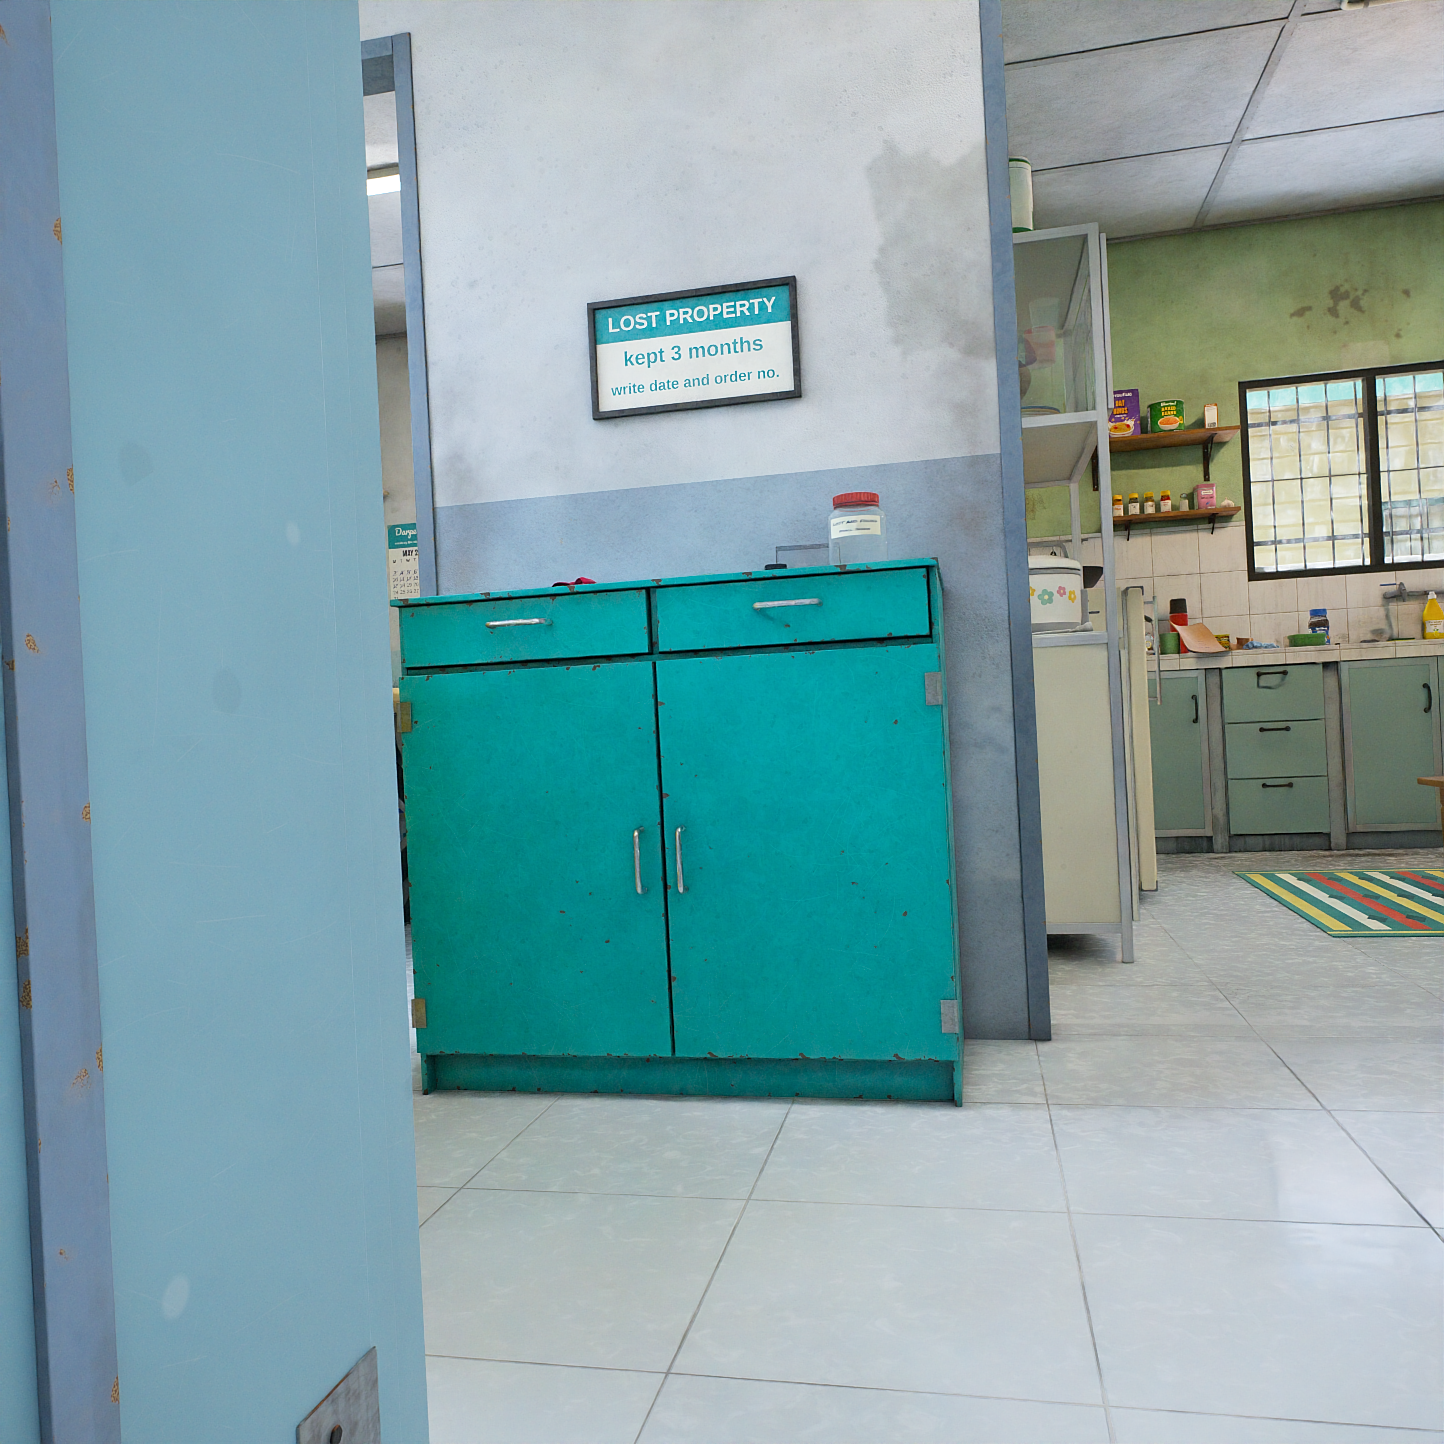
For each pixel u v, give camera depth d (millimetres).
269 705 381
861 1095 1856
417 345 2385
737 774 1846
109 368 316
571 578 2324
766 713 1834
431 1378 1103
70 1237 284
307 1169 390
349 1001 421
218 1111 346
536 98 2328
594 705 1896
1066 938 3079
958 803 2165
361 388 539
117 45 326
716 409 2256
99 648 308
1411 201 4954
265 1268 365
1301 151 4477
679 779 1866
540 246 2330
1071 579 2957
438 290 2379
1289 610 5095
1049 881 2794
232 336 371
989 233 2141
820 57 2205
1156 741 4700
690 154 2261
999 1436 972
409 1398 538
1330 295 5052
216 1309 341
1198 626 4857
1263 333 5112
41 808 281
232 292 372
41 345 288
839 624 1809
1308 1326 1119
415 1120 1858
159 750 329
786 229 2222
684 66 2262
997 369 2137
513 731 1927
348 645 494
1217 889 3765
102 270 316
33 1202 276
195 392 352
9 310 279
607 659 1908
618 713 1887
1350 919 3128
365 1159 488
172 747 334
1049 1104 1786
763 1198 1484
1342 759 4572
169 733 333
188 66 356
